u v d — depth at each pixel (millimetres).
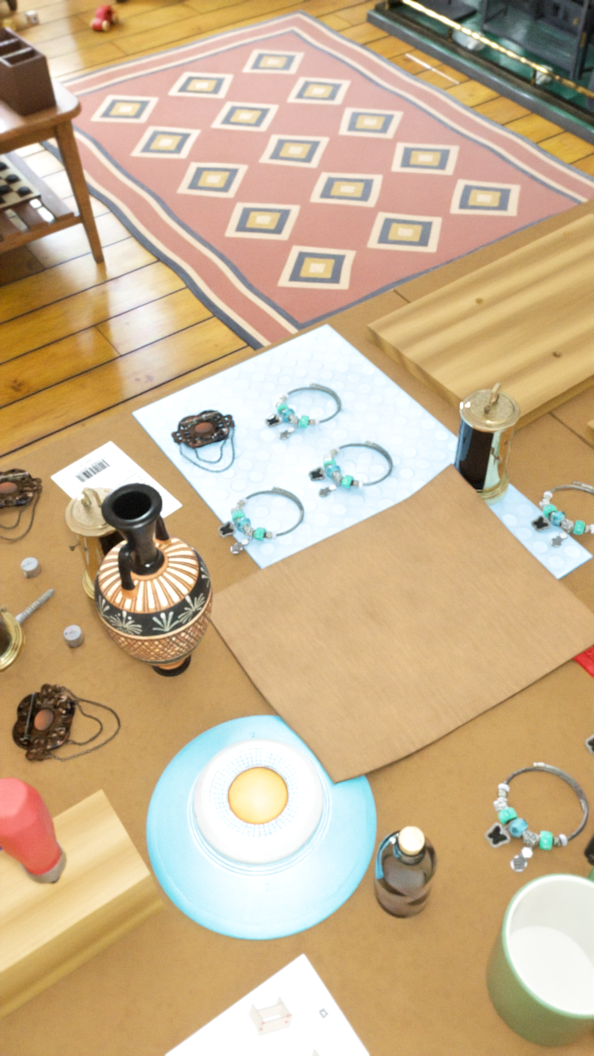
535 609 784
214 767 654
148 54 3210
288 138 2792
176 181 2650
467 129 2799
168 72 3098
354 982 607
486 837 664
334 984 606
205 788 644
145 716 736
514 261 1087
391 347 998
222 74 3078
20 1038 590
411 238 2436
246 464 906
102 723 733
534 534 841
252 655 765
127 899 591
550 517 849
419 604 790
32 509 877
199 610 671
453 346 990
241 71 3089
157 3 3492
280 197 2581
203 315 2261
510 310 1028
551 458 906
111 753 716
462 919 630
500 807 672
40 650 778
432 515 853
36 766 711
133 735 725
